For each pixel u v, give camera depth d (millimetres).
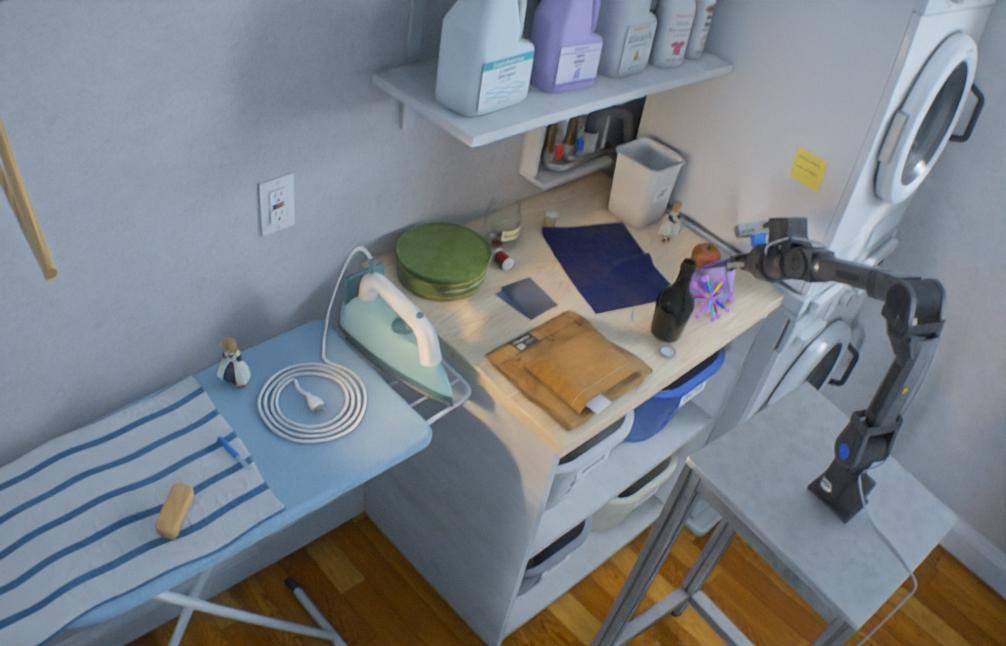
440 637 1993
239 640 1894
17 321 1137
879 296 1153
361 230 1601
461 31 1179
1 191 996
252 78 1205
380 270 1492
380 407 1375
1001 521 2179
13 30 872
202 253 1348
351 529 2206
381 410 1371
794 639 2087
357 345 1492
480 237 1670
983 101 1664
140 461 1211
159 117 1126
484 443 1580
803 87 1545
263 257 1458
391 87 1329
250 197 1352
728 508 1306
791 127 1609
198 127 1189
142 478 1188
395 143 1520
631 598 1643
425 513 1935
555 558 1891
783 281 1813
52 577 1025
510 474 1553
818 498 1312
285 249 1486
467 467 1674
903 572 1207
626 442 1978
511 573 1722
